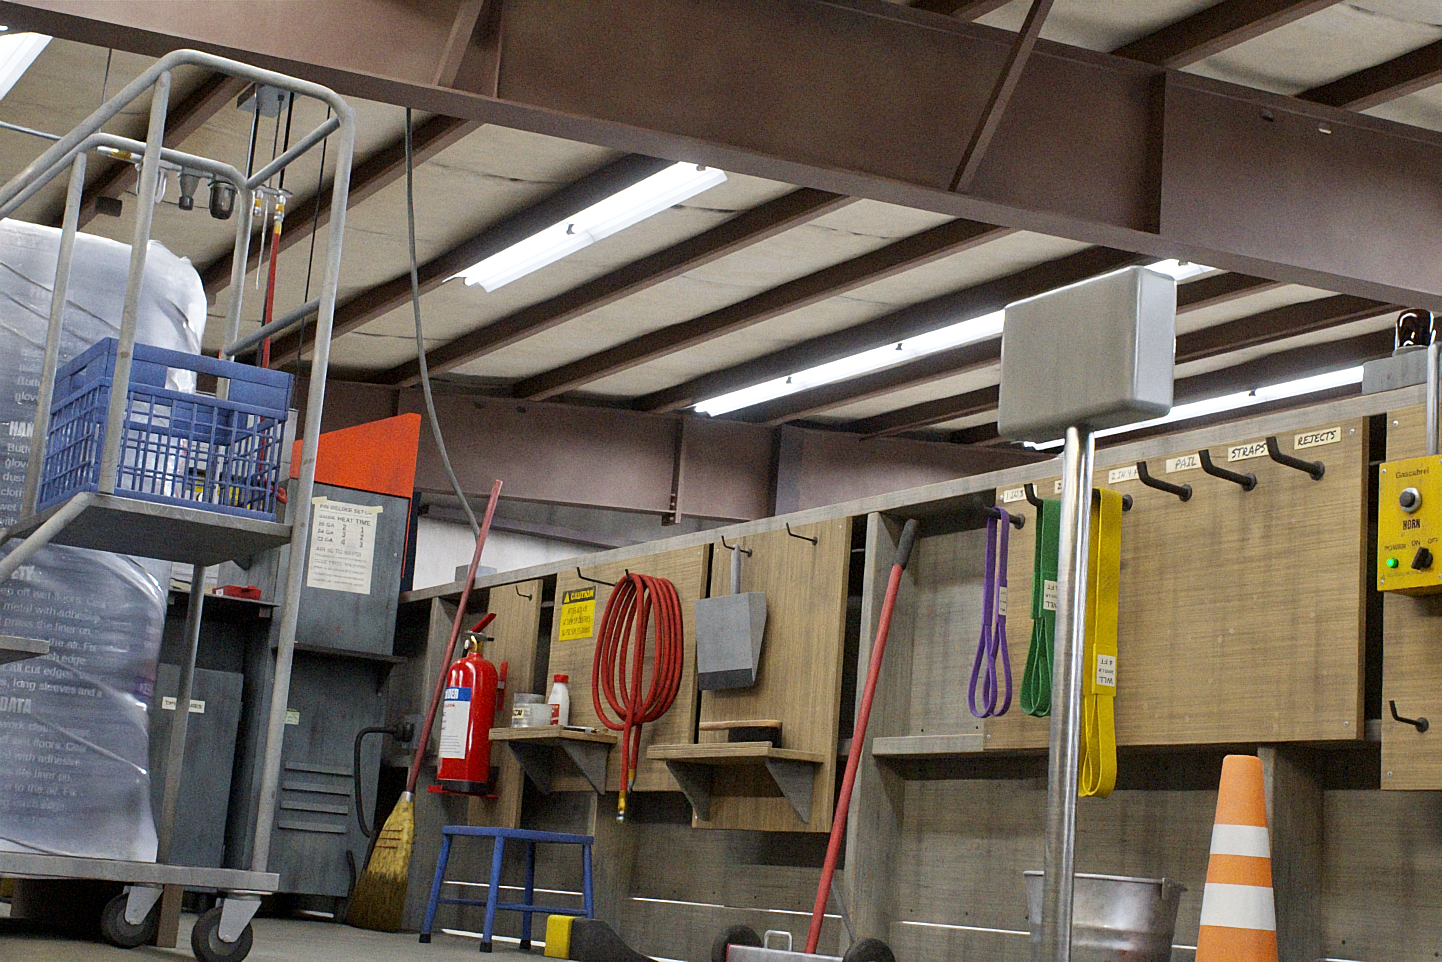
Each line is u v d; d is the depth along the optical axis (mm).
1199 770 3802
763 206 10338
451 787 5866
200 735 6408
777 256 11045
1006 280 11773
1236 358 13875
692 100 6804
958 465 16524
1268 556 3554
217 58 3549
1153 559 3796
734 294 11921
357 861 6552
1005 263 11335
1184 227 7906
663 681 5169
